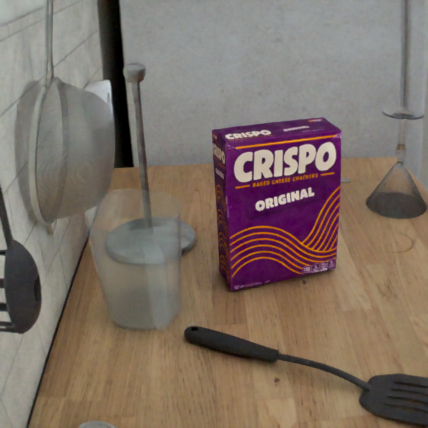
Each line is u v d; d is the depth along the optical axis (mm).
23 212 642
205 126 1250
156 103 1225
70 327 751
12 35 600
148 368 674
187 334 711
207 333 704
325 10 1139
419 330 706
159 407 614
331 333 716
